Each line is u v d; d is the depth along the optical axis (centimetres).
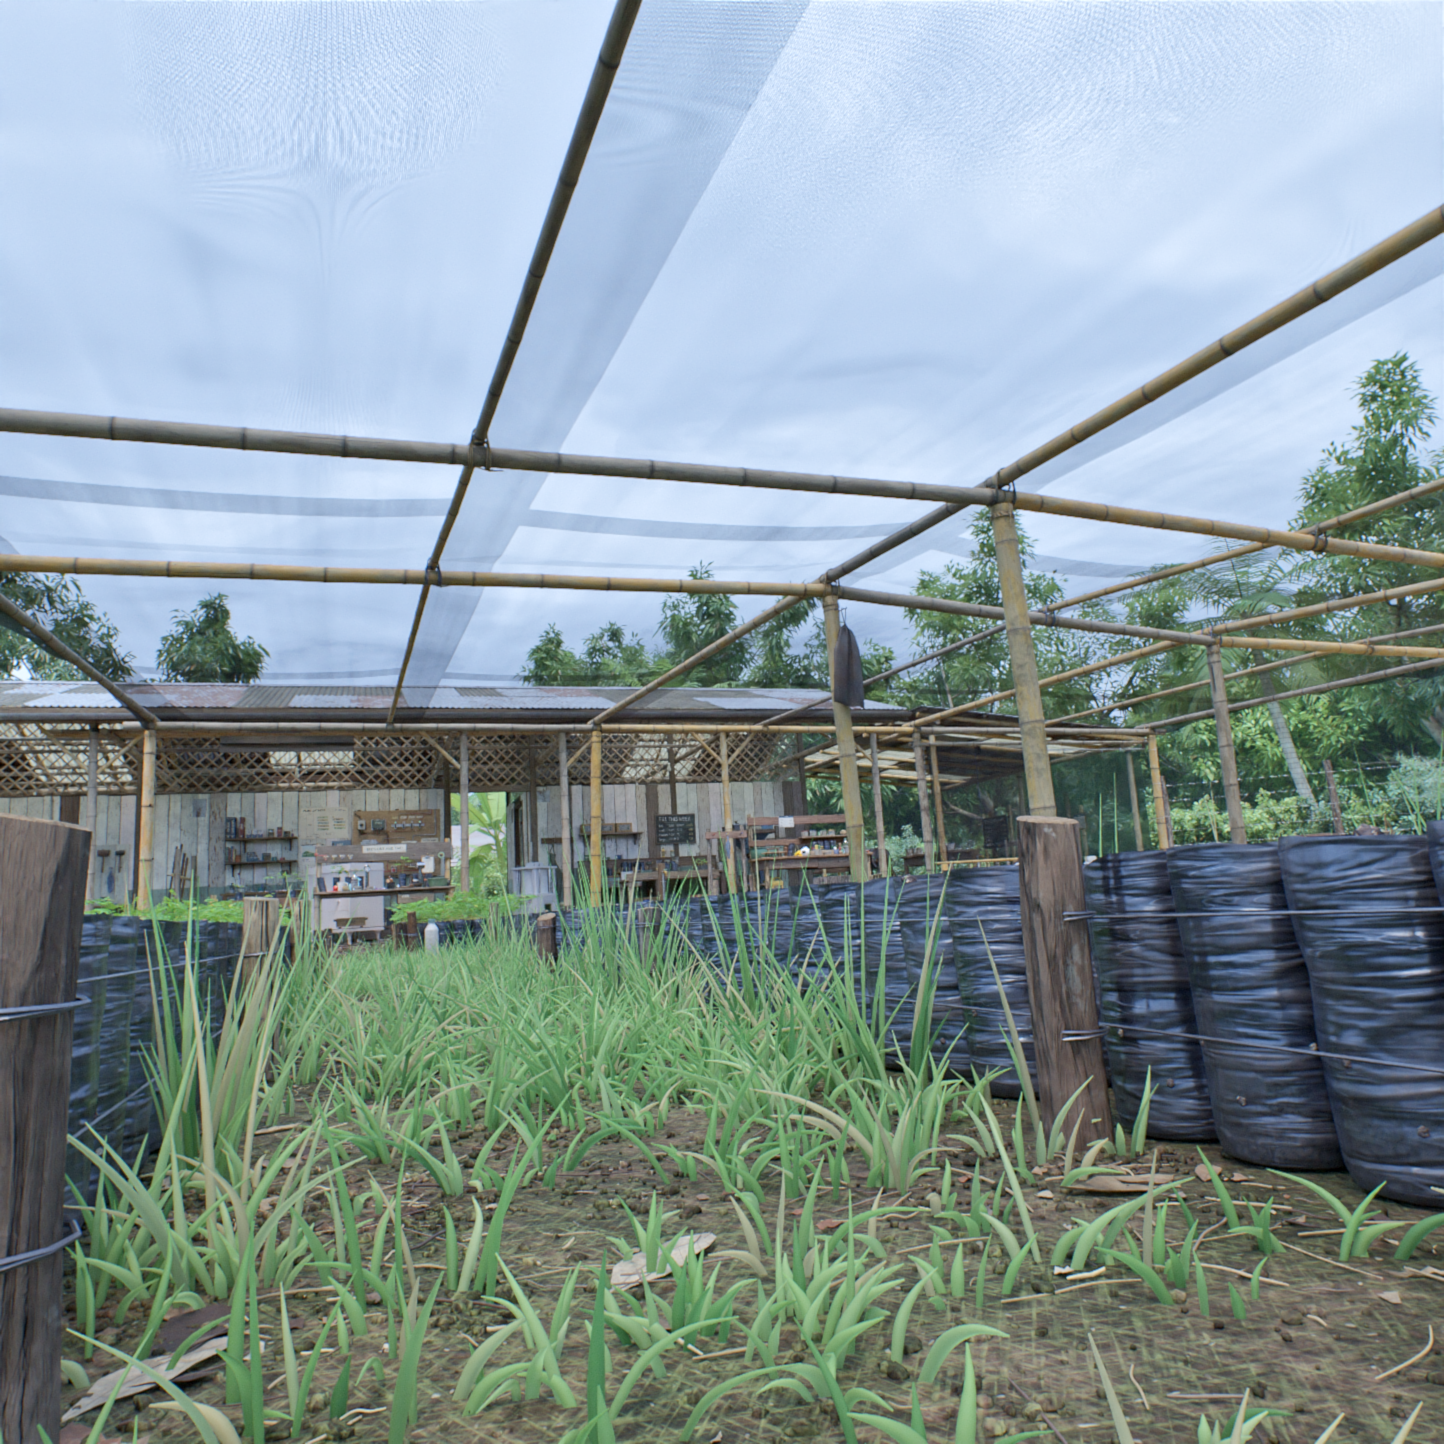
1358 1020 53.8
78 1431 35.9
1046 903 69.0
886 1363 37.3
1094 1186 57.7
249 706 920.8
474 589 598.1
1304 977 60.6
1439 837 50.1
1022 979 85.7
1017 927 87.0
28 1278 33.4
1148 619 753.0
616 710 1045.5
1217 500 503.7
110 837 1436.9
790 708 1100.9
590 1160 71.1
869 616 698.5
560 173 250.1
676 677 913.0
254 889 1483.2
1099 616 741.8
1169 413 407.5
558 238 279.4
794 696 1014.3
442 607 635.8
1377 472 469.3
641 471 407.1
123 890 1428.3
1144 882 70.4
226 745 1255.0
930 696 1039.4
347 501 447.7
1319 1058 59.2
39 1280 33.8
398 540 506.9
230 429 360.4
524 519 481.5
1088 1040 68.0
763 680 915.5
